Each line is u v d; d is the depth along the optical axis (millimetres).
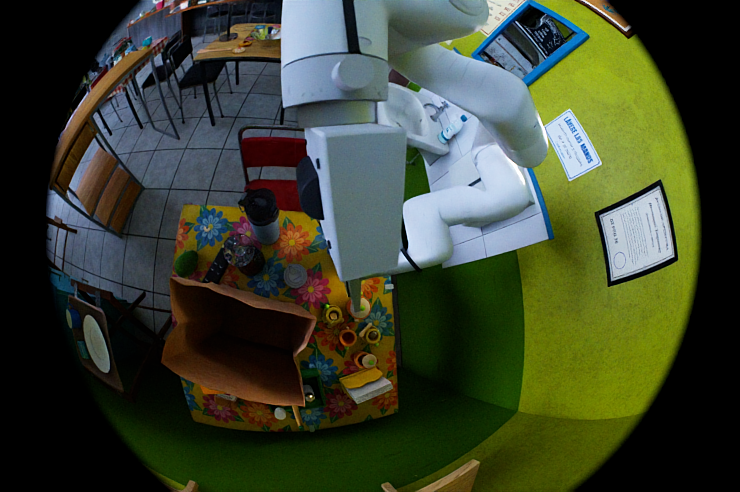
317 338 577
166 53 533
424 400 775
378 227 113
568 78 348
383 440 484
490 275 766
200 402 321
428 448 402
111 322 300
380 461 360
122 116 705
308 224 680
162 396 338
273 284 575
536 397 412
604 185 324
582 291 386
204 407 320
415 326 1224
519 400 472
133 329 575
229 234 556
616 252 283
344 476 280
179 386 512
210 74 932
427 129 1015
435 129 1027
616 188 281
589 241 383
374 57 89
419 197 426
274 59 872
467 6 65
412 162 1331
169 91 1089
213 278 479
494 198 340
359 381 525
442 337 984
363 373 579
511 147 222
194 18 965
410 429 542
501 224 728
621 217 268
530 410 405
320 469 303
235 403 336
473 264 862
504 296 685
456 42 875
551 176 519
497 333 680
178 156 1091
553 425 256
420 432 511
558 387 349
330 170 86
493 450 292
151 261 830
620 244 270
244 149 662
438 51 177
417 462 336
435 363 993
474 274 850
